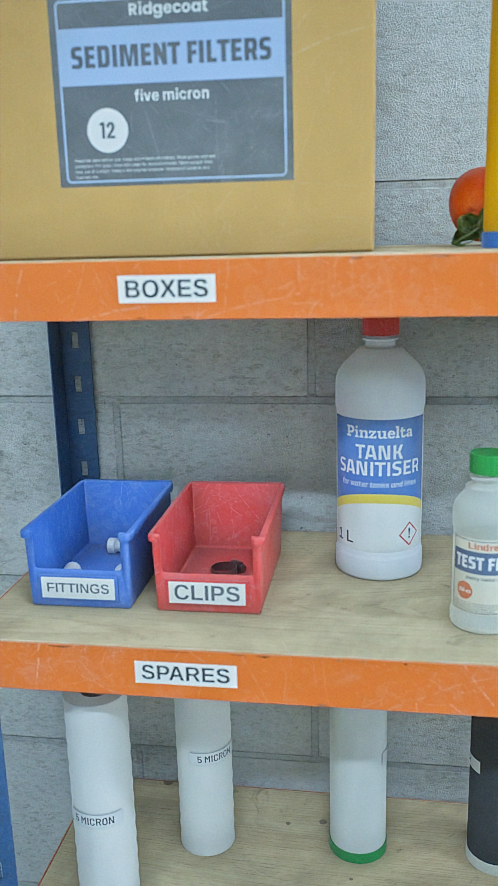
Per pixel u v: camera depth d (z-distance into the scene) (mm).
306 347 925
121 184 650
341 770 908
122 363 962
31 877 1157
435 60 837
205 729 907
